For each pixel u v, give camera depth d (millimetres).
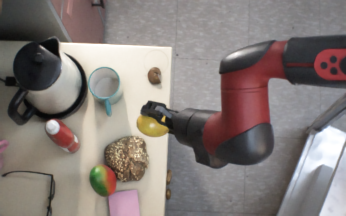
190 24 2669
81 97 1663
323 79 1021
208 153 1192
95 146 1657
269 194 2530
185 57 2642
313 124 2436
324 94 2606
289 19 2670
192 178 2546
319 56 1009
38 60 1452
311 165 2401
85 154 1653
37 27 1704
